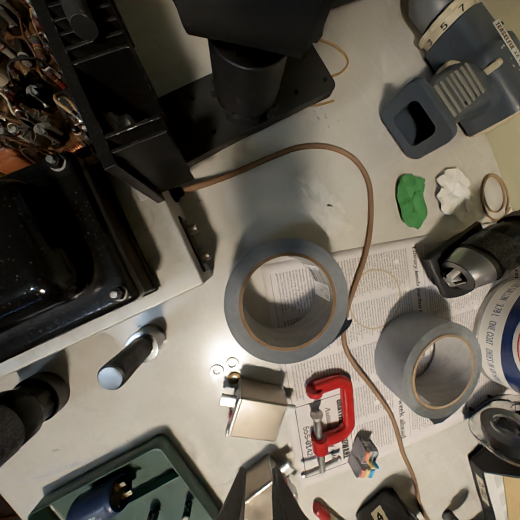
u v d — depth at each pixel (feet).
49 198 0.293
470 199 0.786
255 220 0.651
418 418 0.784
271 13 0.255
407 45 0.732
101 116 0.267
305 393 0.695
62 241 0.287
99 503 0.500
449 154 0.775
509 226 0.571
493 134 0.839
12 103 0.335
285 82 0.612
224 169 0.631
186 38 0.598
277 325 0.672
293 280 0.676
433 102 0.539
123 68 0.273
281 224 0.665
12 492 0.546
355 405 0.731
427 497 0.812
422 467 0.800
